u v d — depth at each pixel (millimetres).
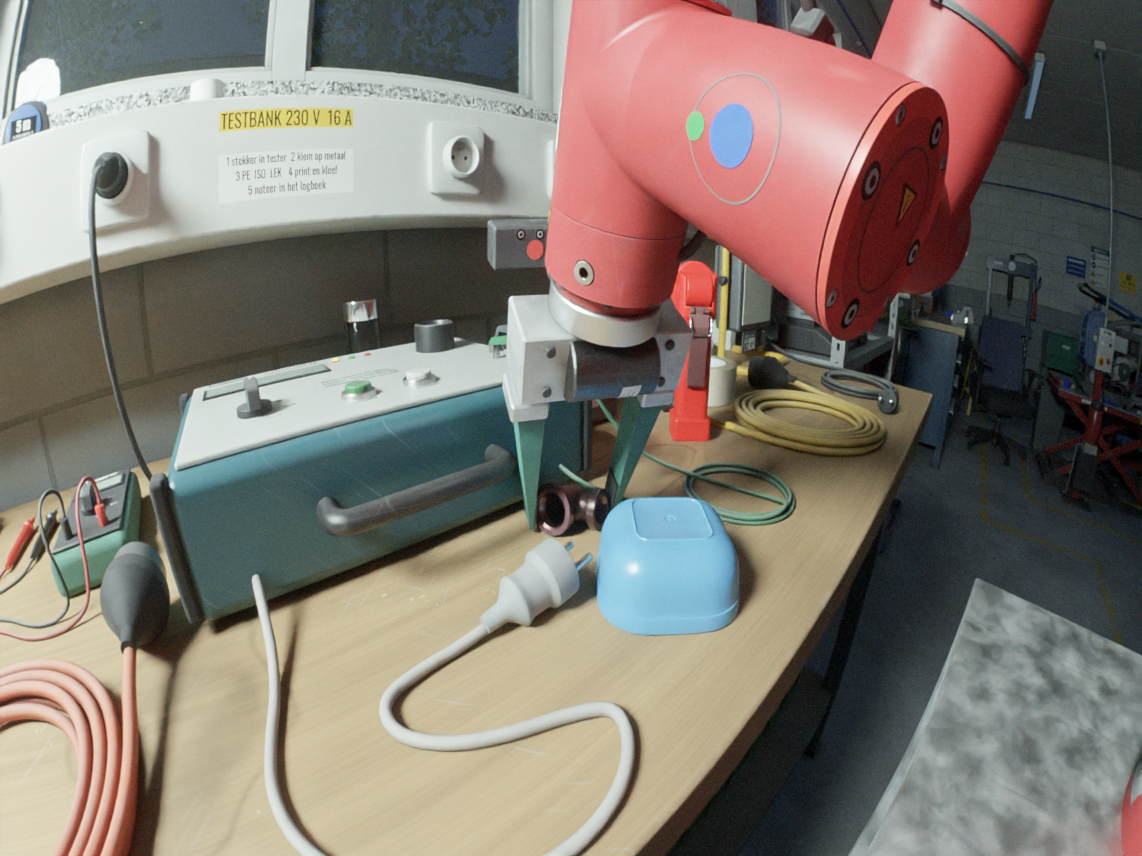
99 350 417
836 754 1057
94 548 247
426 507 305
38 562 253
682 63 139
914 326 2593
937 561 1804
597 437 583
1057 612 1283
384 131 478
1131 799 73
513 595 270
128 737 138
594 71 177
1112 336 1712
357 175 471
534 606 274
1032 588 1470
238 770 163
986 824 120
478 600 303
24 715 120
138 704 175
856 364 1151
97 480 337
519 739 206
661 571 268
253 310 575
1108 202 2741
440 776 184
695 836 732
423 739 194
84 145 242
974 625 236
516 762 194
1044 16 92
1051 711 154
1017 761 139
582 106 192
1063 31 1409
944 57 126
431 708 220
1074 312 3472
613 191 205
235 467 242
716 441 568
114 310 424
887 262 130
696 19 144
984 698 182
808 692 1024
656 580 267
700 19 143
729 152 128
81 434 411
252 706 200
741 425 622
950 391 2619
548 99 954
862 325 144
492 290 858
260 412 302
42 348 348
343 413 305
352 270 670
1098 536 1668
